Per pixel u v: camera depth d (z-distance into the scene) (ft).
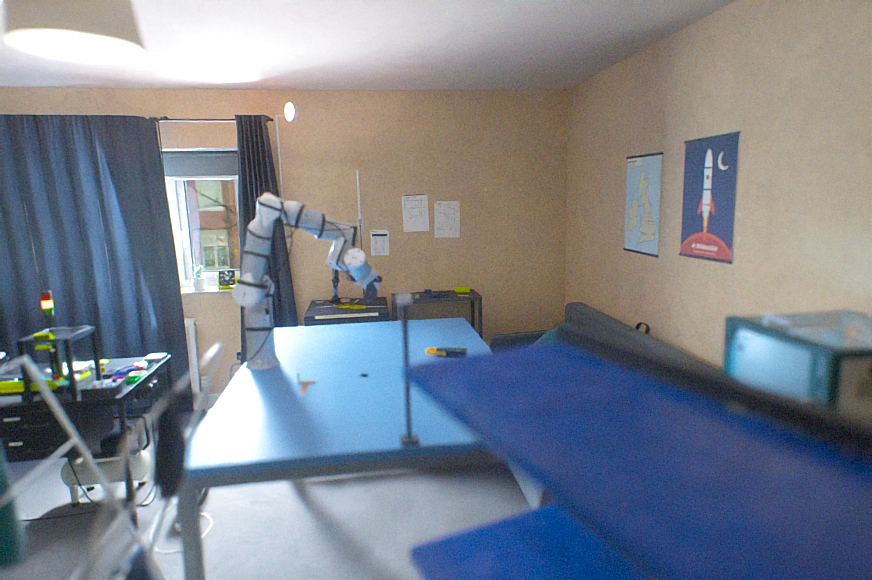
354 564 8.530
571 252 15.211
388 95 14.332
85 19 4.443
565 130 15.098
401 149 14.591
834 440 2.568
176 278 13.977
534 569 3.879
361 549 8.877
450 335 10.153
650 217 10.928
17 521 4.325
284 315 14.579
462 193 14.993
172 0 7.613
